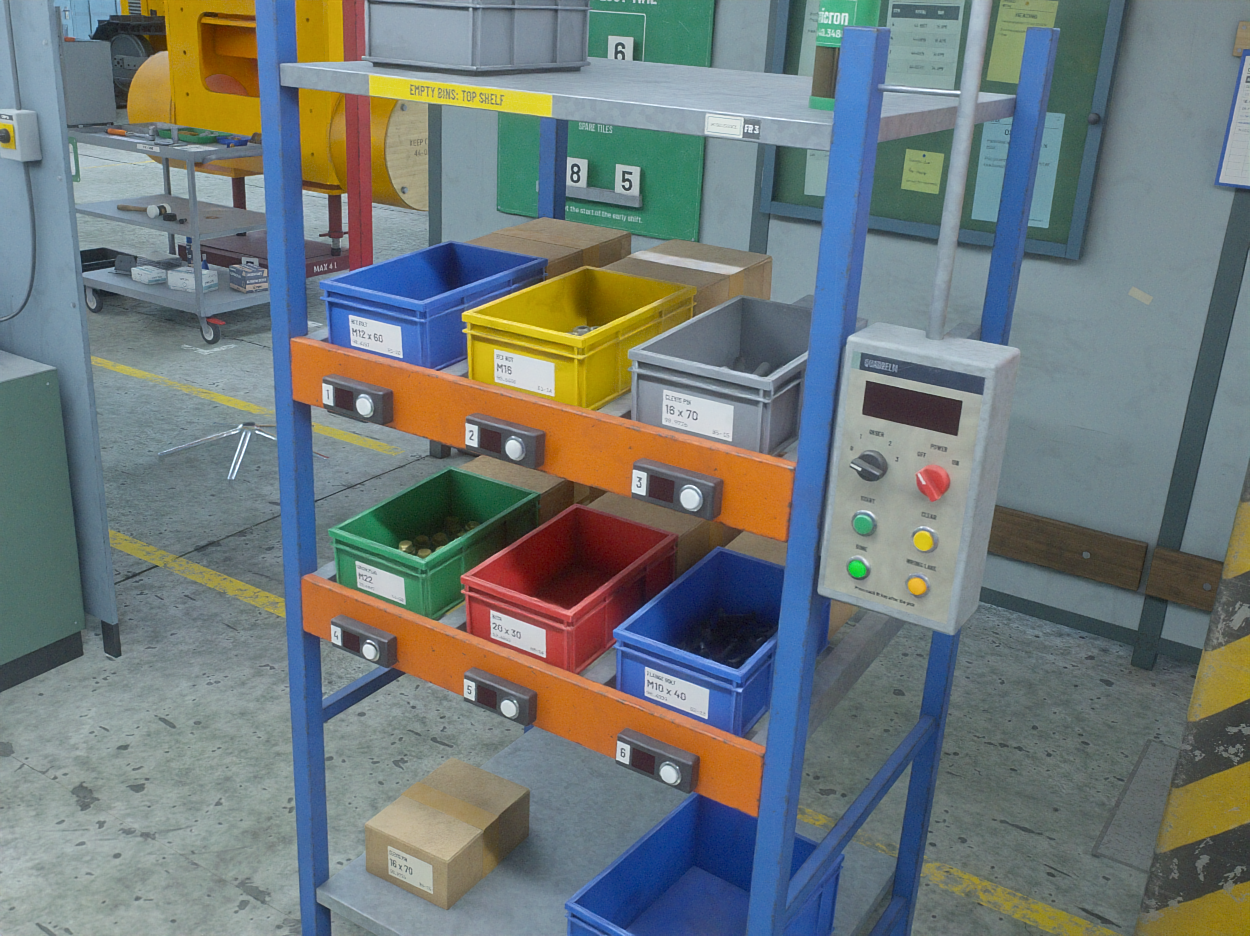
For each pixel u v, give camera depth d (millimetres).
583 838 2438
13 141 2880
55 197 2948
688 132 1449
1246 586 1810
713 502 1537
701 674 1682
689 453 1566
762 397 1509
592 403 1698
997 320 2000
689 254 2055
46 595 3209
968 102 1297
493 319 1699
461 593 2014
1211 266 3208
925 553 1402
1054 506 3602
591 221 4165
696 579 1901
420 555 2098
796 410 1595
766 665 1705
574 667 1814
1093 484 3524
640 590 1947
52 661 3283
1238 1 3016
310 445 1992
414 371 1780
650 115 1469
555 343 1661
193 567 3881
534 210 4277
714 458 1548
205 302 6107
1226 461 3317
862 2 1452
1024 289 3478
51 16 2788
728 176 3870
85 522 3257
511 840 2377
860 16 1458
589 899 2060
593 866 2362
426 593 1934
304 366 1900
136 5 15446
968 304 3575
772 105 1529
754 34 3698
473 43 1693
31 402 3046
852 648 1879
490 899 2264
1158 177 3217
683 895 2288
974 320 3578
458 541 1966
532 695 1811
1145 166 3227
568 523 2072
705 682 1683
